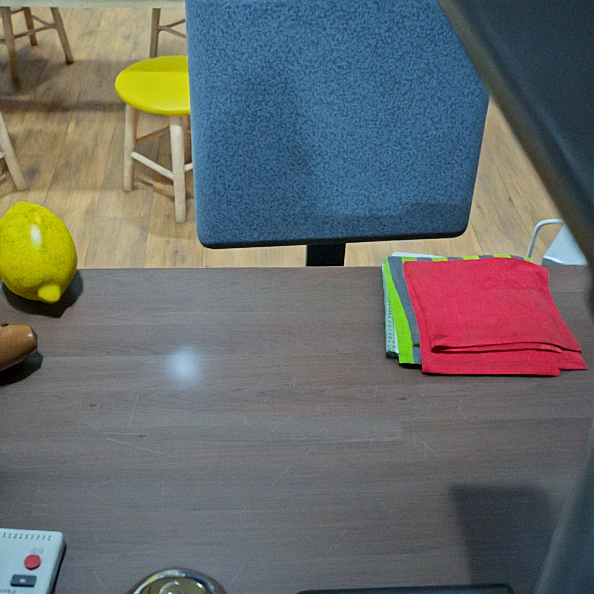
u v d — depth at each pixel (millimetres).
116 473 630
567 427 683
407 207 1158
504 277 798
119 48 3053
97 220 2187
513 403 702
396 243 2155
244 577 566
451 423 682
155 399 691
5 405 680
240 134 1062
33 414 673
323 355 740
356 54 1021
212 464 640
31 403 683
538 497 627
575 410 699
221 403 690
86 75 2866
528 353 733
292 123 1062
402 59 1033
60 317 767
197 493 619
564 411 697
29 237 742
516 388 716
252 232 1147
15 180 2259
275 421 677
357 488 628
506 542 595
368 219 1160
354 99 1055
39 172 2363
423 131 1094
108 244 2106
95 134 2545
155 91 2052
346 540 592
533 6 282
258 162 1088
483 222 2246
